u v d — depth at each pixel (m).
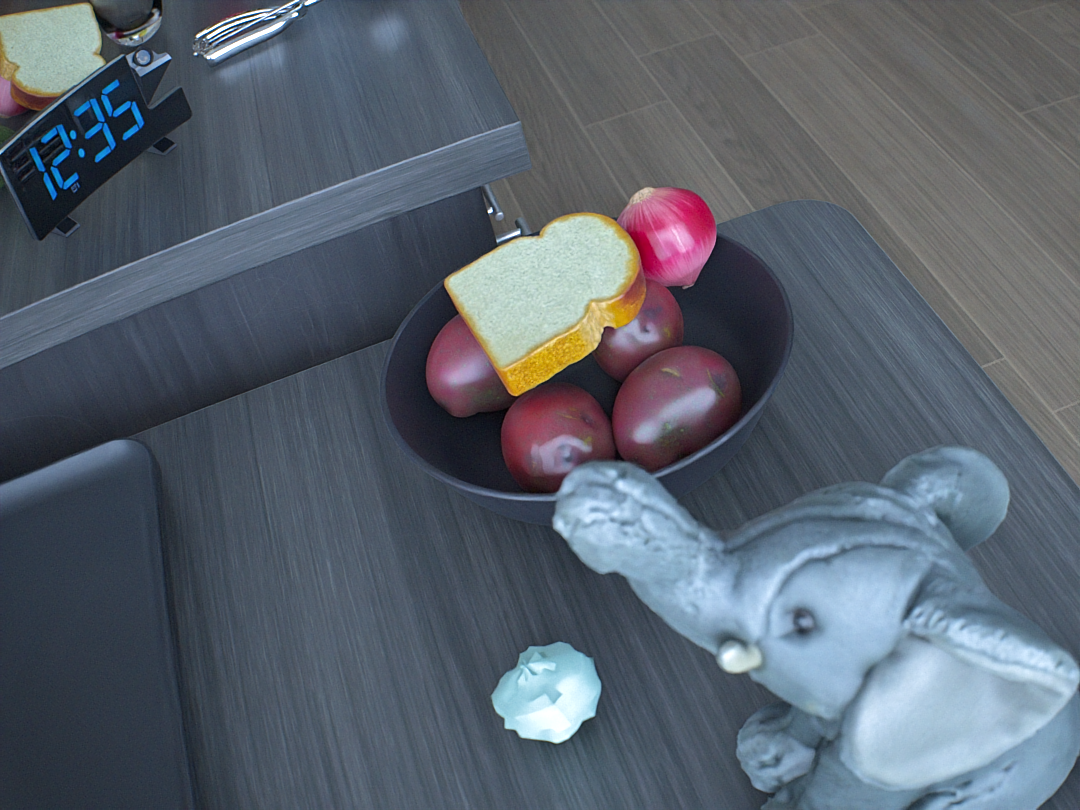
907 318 1.015
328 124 1.094
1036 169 2.433
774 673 0.592
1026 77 2.672
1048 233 2.290
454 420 0.965
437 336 0.943
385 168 1.028
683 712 0.785
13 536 0.939
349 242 1.066
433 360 0.933
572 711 0.753
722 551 0.595
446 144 1.038
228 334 1.071
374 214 1.047
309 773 0.780
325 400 1.037
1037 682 0.564
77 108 1.021
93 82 1.029
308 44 1.219
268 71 1.191
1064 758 0.658
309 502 0.955
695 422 0.874
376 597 0.880
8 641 0.859
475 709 0.804
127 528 0.931
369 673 0.833
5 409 1.023
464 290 0.919
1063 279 2.197
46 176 1.005
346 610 0.875
